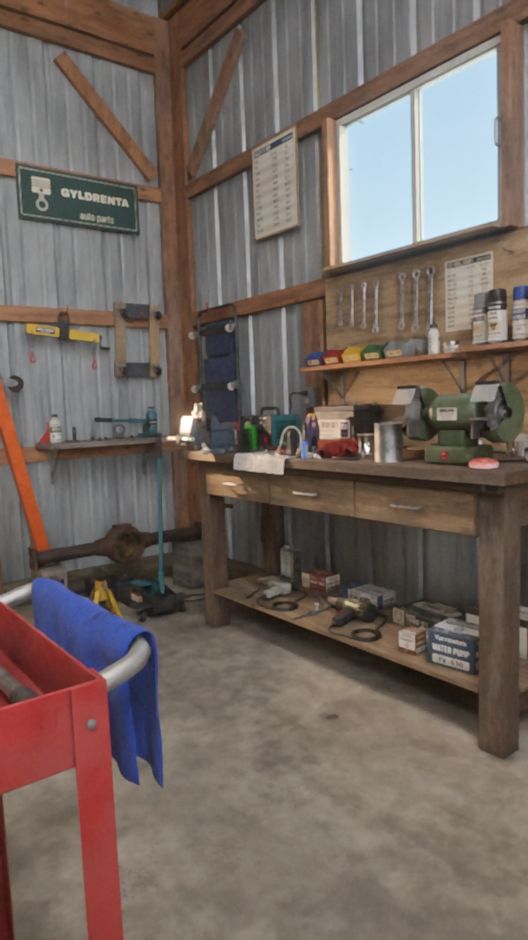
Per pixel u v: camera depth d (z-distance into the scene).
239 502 3.975
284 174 3.315
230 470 2.978
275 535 3.448
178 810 1.776
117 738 0.705
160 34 4.065
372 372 2.941
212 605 3.246
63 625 0.799
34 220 3.693
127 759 0.678
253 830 1.680
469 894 1.432
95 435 3.992
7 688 0.691
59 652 0.659
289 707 2.363
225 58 3.639
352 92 2.909
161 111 4.100
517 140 2.304
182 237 4.163
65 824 1.730
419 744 2.074
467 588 2.695
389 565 3.037
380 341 2.887
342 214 3.037
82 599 0.804
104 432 4.027
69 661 0.637
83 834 0.573
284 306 3.459
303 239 3.310
